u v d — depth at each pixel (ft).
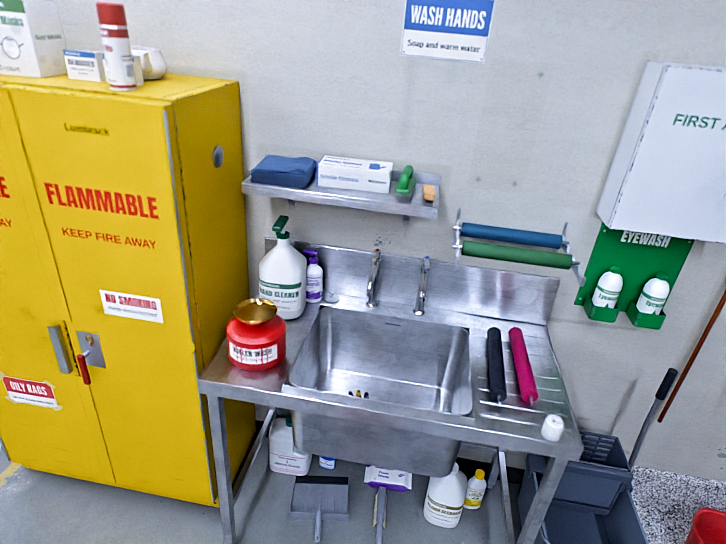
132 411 5.618
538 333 5.683
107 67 3.989
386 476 7.007
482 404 4.557
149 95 3.963
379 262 5.585
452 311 5.951
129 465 6.135
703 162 4.283
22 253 4.744
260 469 7.145
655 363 5.901
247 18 4.786
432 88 4.815
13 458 6.490
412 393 5.968
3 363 5.585
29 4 4.040
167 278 4.597
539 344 5.488
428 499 6.442
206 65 5.071
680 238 5.098
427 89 4.827
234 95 5.018
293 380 4.872
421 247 5.671
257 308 4.768
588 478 5.691
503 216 5.327
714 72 3.946
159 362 5.158
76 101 3.887
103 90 3.999
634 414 6.319
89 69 4.315
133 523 6.271
